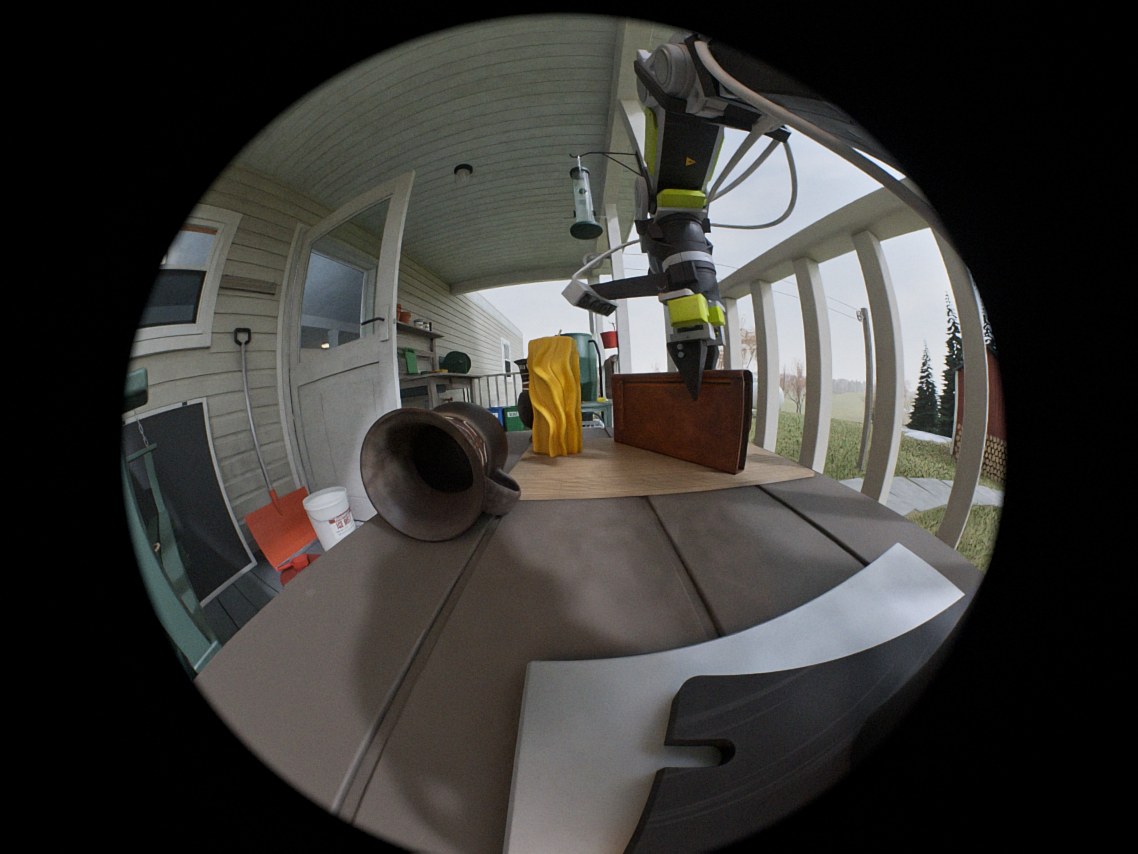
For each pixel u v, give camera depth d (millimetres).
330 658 52
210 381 423
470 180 1189
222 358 480
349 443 1083
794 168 56
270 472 886
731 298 453
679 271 196
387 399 1008
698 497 194
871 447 162
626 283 250
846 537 97
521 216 1824
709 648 59
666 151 117
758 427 414
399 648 69
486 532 169
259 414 806
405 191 737
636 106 428
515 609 98
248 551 566
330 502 852
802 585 80
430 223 1643
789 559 100
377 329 931
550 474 261
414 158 776
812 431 272
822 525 118
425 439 225
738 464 227
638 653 72
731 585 96
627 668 58
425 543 148
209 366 398
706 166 122
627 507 190
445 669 64
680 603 93
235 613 277
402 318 2067
